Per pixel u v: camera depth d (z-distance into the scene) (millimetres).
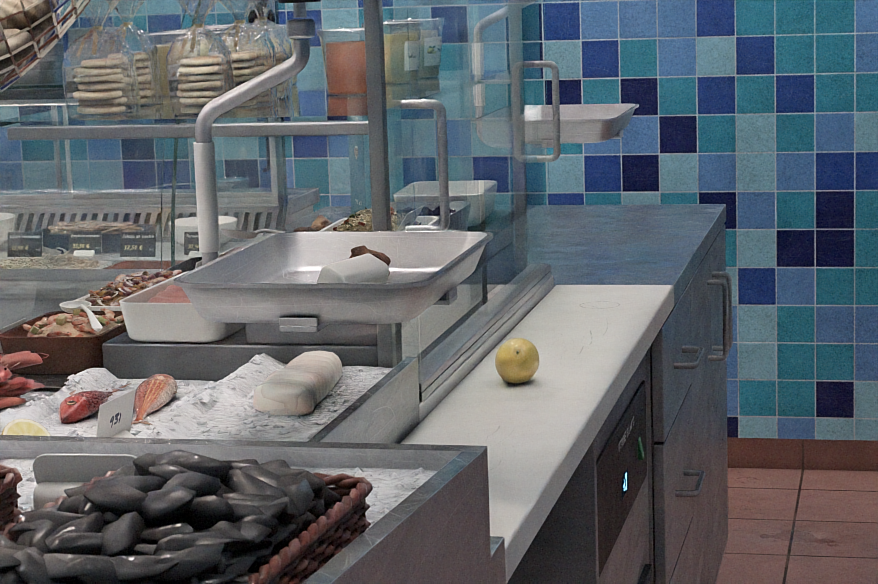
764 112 5371
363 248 2199
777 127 5371
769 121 5373
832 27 5290
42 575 1262
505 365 2581
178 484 1378
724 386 4407
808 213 5393
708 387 4018
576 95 5481
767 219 5422
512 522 1970
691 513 3685
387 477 1770
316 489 1478
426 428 2380
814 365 5464
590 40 5445
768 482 5403
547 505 2119
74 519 1356
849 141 5334
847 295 5409
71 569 1256
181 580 1253
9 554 1281
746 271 5460
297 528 1409
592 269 3543
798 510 5123
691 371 3675
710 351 4066
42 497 1641
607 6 5417
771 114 5368
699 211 4284
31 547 1315
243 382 2327
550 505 2138
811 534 4909
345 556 1374
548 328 2995
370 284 1903
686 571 3599
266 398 2197
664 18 5388
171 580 1252
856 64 5293
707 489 4007
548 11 5457
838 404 5468
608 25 5426
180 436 2092
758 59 5350
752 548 4812
